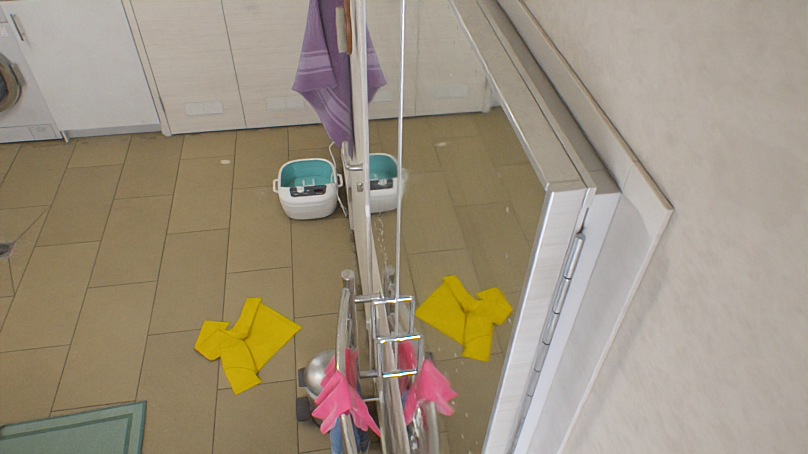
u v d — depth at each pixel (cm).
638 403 24.6
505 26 34.4
